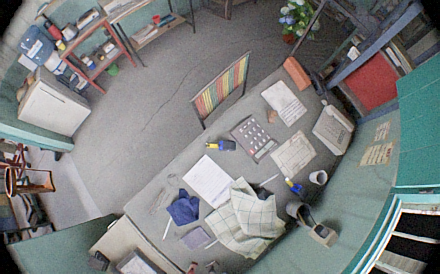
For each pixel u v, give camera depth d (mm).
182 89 1504
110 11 818
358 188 414
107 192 1237
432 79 136
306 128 669
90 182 1242
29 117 646
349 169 544
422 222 519
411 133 226
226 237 534
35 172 1166
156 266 521
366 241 229
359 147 575
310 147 649
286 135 657
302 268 338
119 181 1272
